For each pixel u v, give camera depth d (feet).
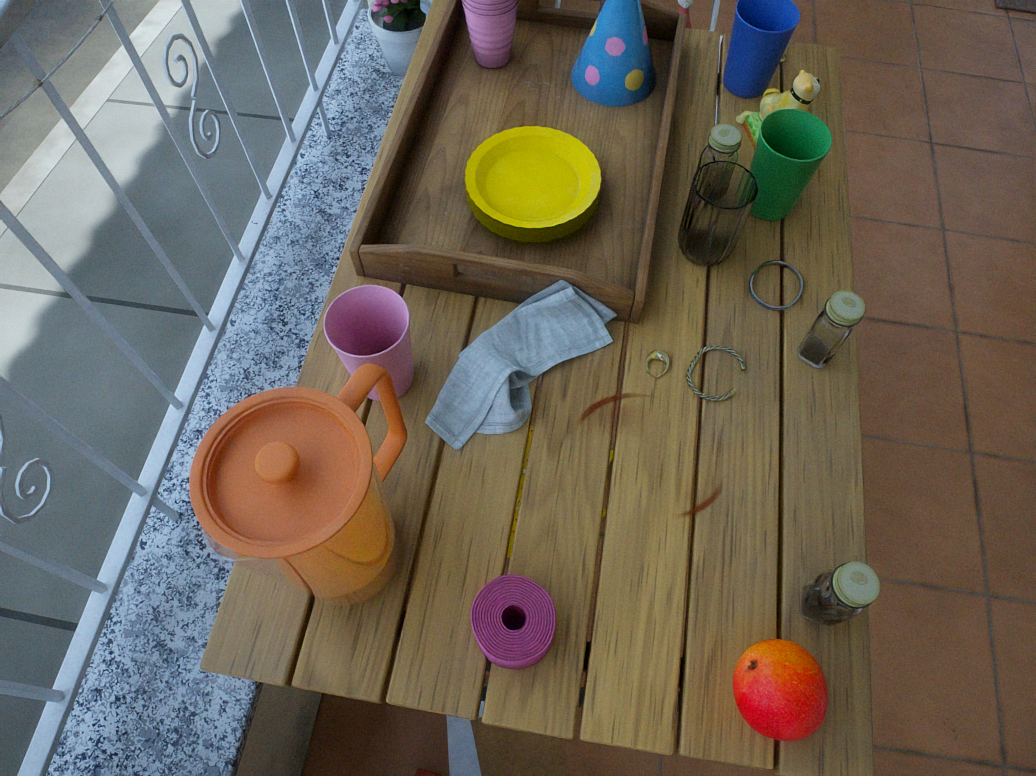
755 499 2.257
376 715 4.181
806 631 2.076
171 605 2.935
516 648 1.909
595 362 2.474
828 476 2.294
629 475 2.289
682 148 2.931
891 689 4.266
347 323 2.268
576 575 2.145
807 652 1.872
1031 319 5.479
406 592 2.133
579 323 2.514
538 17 3.215
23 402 2.106
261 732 3.335
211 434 1.600
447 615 2.088
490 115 2.963
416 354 2.481
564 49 3.154
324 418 1.664
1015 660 4.342
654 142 2.904
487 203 2.609
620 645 2.055
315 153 4.070
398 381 2.302
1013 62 6.832
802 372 2.464
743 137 2.964
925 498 4.815
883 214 5.932
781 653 1.840
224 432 1.611
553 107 2.988
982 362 5.300
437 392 2.416
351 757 4.078
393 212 2.725
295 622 2.074
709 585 2.135
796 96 2.648
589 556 2.171
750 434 2.357
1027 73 6.764
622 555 2.173
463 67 3.094
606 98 2.976
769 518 2.229
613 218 2.723
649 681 2.012
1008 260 5.734
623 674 2.020
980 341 5.383
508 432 2.352
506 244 2.661
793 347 2.509
